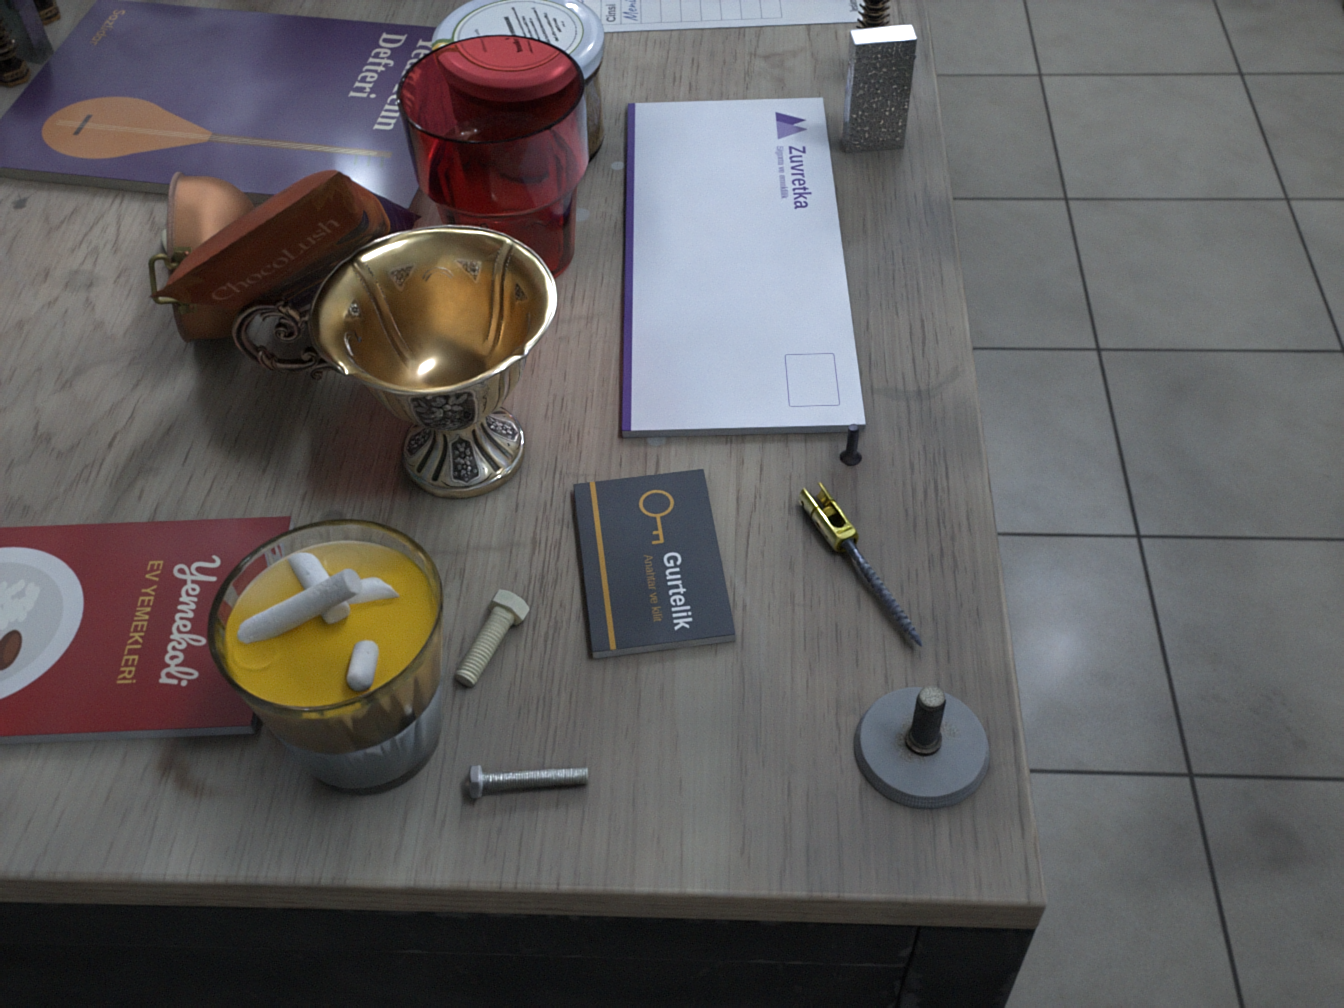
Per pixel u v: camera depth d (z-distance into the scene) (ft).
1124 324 6.612
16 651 1.777
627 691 1.738
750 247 2.246
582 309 2.186
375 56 2.607
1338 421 6.185
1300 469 6.015
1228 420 6.206
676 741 1.691
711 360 2.084
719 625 1.779
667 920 1.630
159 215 2.360
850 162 2.405
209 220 1.992
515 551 1.883
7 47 2.568
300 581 1.561
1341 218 7.056
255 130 2.468
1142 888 4.832
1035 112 7.696
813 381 2.051
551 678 1.753
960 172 7.378
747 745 1.685
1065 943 4.715
